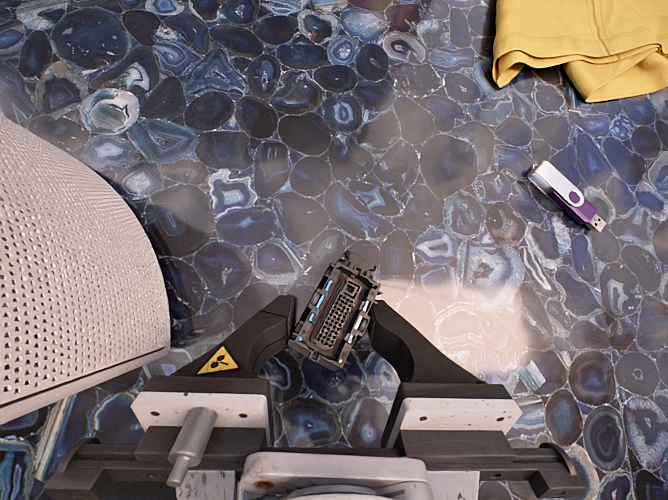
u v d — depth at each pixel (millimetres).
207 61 202
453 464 84
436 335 176
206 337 160
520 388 175
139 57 196
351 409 161
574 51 229
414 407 82
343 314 142
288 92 204
